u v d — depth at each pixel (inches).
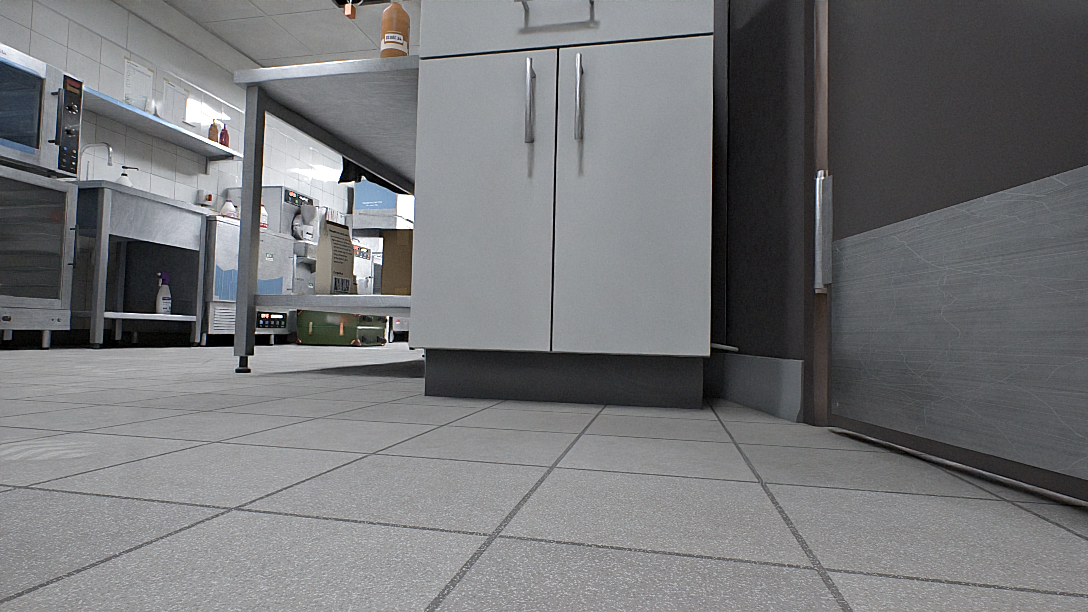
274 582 11.62
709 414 38.86
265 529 14.66
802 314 36.58
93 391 43.75
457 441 27.11
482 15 44.00
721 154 51.39
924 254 24.74
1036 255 19.29
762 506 17.71
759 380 42.35
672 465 23.10
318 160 233.38
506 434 29.31
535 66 42.88
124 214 121.65
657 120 40.74
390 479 19.89
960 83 22.97
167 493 17.60
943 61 23.95
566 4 42.61
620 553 13.60
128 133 150.91
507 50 43.50
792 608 11.02
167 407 36.12
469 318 42.99
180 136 157.75
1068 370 18.05
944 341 23.43
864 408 28.81
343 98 69.17
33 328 105.81
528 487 19.27
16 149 102.61
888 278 27.16
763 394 41.52
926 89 24.94
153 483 18.68
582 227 41.50
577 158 41.84
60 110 107.74
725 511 17.11
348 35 177.33
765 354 42.07
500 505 17.18
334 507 16.61
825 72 35.53
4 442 24.49
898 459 25.34
